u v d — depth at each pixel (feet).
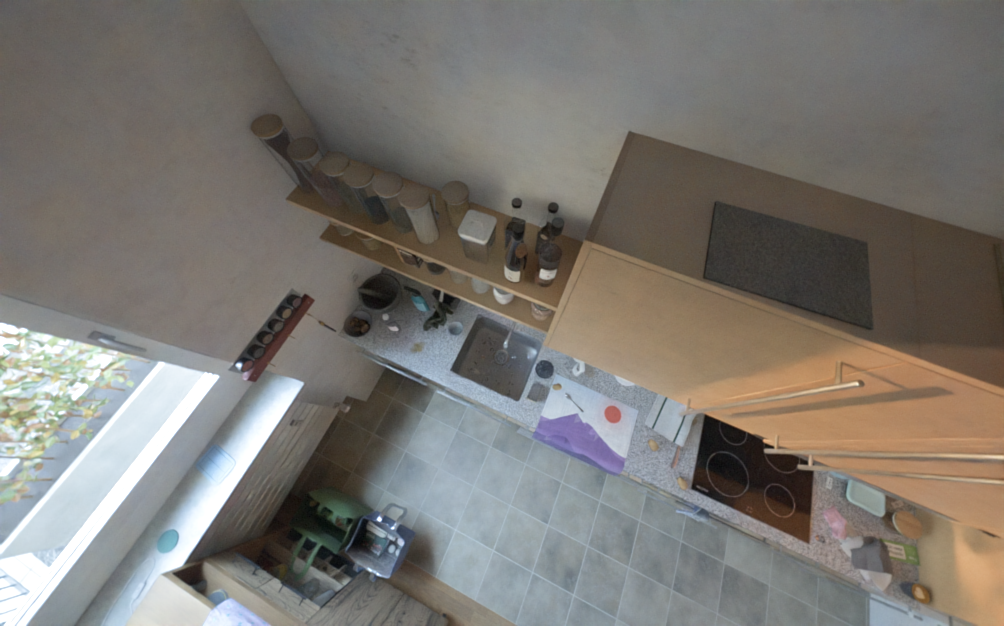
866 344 1.933
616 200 2.328
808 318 1.962
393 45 2.836
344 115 3.899
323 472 8.259
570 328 3.610
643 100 2.372
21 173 2.342
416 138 3.717
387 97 3.374
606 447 5.734
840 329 1.933
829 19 1.674
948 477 2.515
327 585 6.431
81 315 3.529
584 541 7.642
